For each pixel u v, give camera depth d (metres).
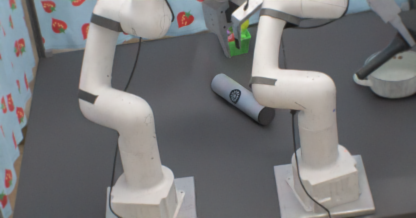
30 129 2.791
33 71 3.904
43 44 3.084
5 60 2.695
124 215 2.356
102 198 2.512
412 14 3.041
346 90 2.761
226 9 2.478
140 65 2.990
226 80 2.774
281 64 2.903
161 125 2.732
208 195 2.473
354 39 2.965
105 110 2.292
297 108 2.288
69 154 2.676
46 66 3.050
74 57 3.072
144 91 2.876
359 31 2.998
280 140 2.616
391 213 2.339
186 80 2.895
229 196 2.460
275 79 2.281
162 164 2.594
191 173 2.550
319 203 2.324
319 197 2.332
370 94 2.732
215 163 2.571
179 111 2.775
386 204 2.367
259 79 2.290
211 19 2.486
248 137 2.643
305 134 2.314
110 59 2.348
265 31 2.317
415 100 2.685
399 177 2.439
